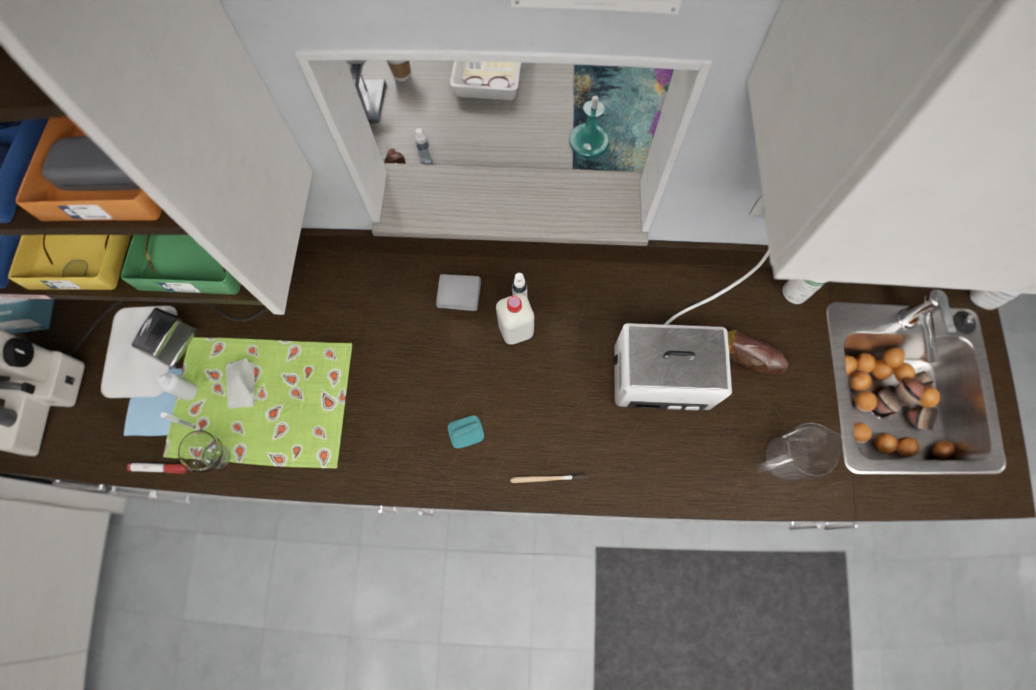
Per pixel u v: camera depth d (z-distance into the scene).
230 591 1.951
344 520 2.035
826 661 1.869
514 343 1.288
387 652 1.894
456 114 1.496
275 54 0.820
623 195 1.289
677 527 2.029
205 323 1.316
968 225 0.578
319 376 1.274
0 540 1.443
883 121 0.481
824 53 0.588
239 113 0.807
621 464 1.214
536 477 1.195
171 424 1.237
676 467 1.212
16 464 1.204
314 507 2.049
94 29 0.505
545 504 1.187
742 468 1.211
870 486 1.196
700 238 1.287
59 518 1.685
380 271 1.359
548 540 2.015
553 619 1.931
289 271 1.015
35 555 1.576
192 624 1.911
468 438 1.222
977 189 0.517
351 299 1.336
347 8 0.743
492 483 1.201
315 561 1.989
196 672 1.859
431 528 2.027
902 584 1.955
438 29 0.776
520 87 1.526
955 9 0.377
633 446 1.226
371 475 1.206
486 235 1.256
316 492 1.194
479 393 1.263
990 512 1.174
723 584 1.957
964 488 1.192
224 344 1.298
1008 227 0.574
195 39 0.679
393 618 1.930
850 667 1.865
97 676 1.841
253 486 1.197
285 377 1.273
